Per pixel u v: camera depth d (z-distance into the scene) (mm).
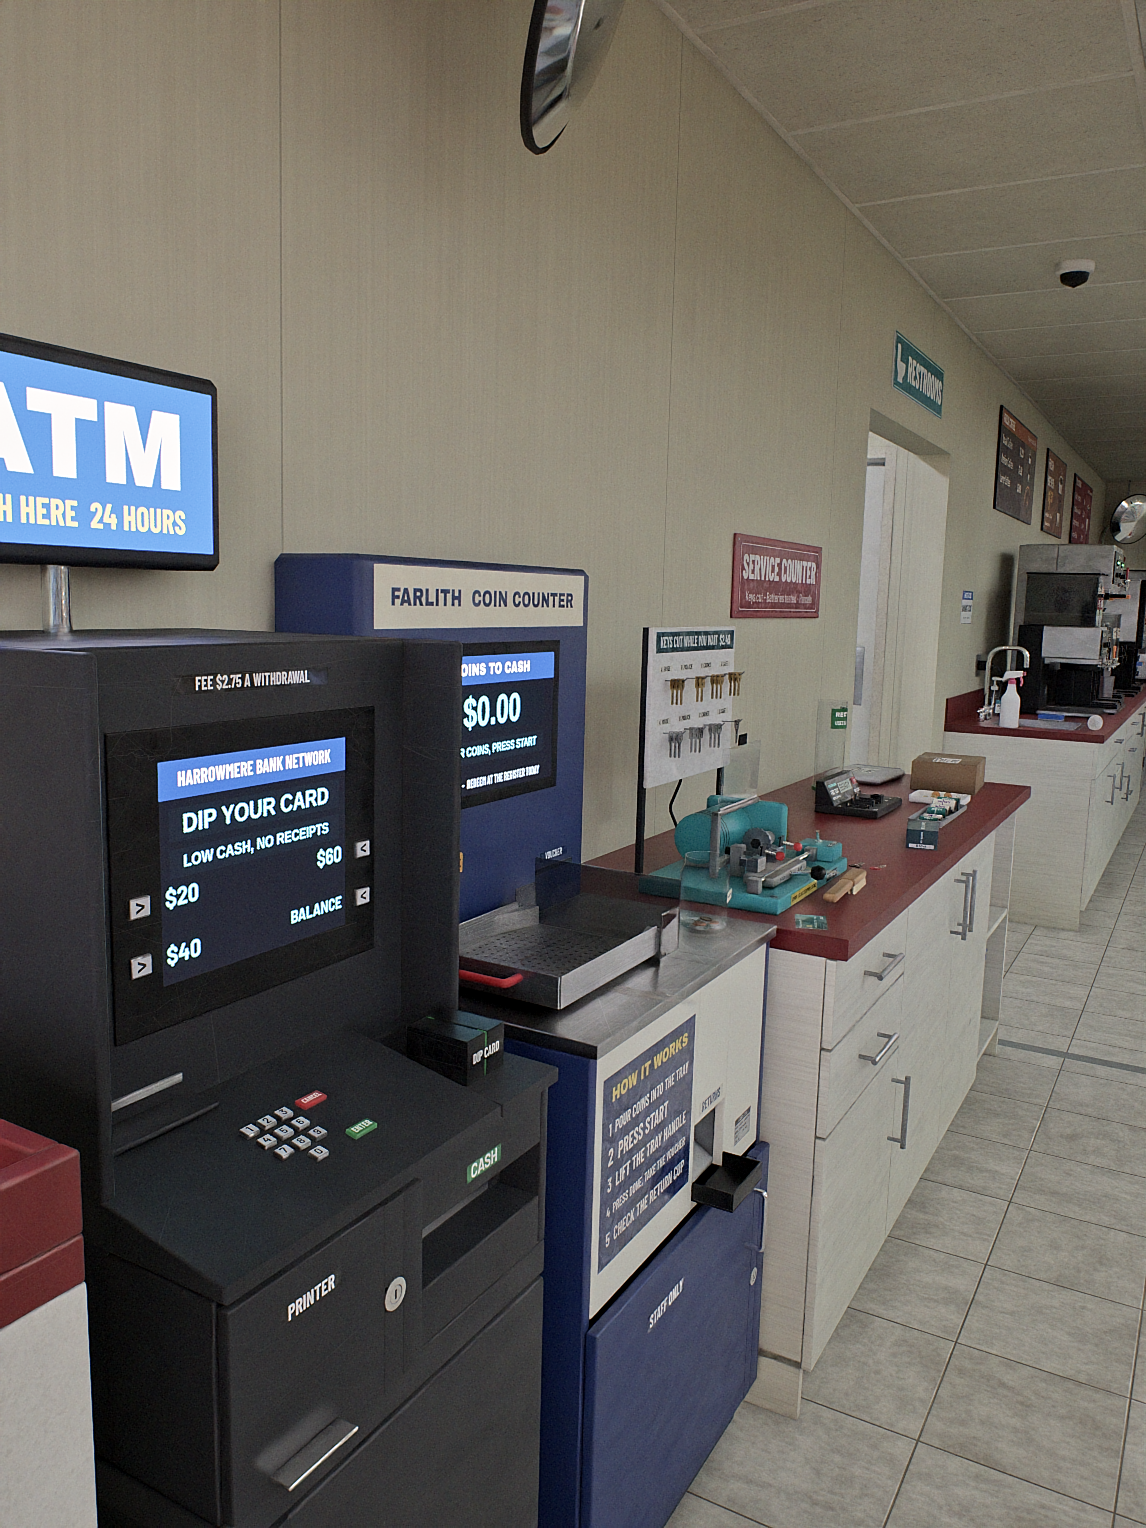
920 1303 2386
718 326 2759
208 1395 846
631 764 2564
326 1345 930
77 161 1245
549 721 1912
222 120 1411
